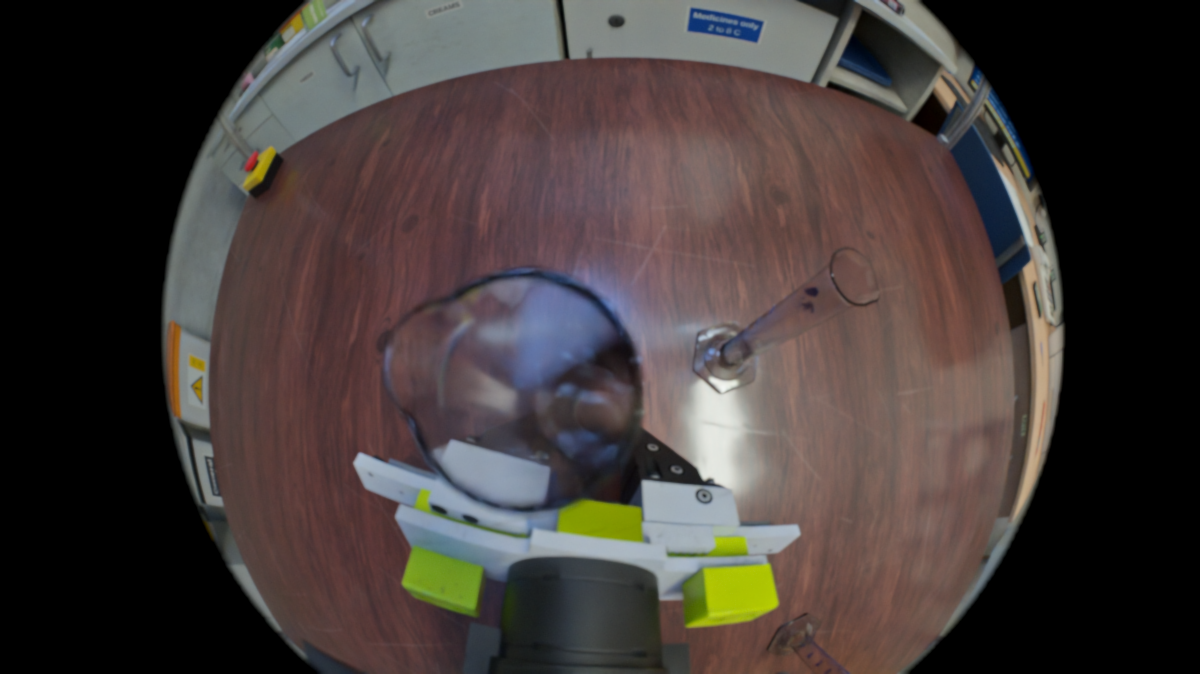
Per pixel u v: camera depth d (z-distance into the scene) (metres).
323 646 0.168
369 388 0.269
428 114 0.349
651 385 0.269
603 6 0.449
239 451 0.244
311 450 0.253
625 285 0.288
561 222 0.303
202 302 0.702
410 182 0.321
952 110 0.342
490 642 0.075
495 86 0.356
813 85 0.363
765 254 0.295
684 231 0.300
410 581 0.092
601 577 0.091
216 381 0.267
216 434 0.245
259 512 0.225
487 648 0.072
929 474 0.239
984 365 0.263
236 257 0.318
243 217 0.339
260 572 0.188
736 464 0.254
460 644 0.210
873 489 0.241
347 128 0.359
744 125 0.334
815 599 0.217
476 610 0.096
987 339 0.271
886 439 0.252
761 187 0.312
